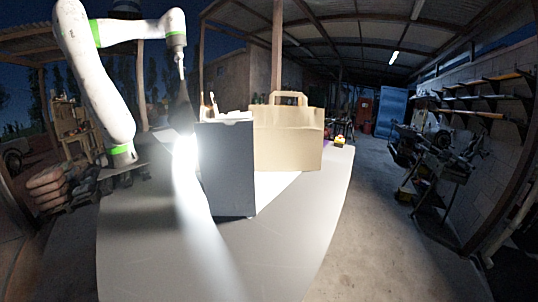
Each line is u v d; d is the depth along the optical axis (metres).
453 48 0.854
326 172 0.562
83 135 1.514
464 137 0.858
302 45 3.545
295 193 0.434
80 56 0.146
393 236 0.923
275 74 1.423
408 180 1.708
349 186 1.849
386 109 4.355
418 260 0.600
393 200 1.422
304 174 0.549
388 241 0.890
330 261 0.845
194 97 6.418
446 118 1.318
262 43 3.799
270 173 0.553
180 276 0.165
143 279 0.135
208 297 0.142
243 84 4.075
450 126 1.199
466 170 0.587
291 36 3.197
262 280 0.182
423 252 0.642
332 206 0.366
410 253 0.693
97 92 0.217
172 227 0.268
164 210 0.315
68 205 0.697
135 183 0.403
